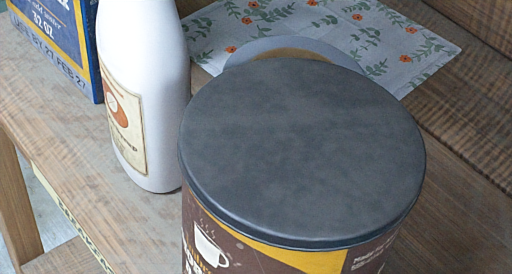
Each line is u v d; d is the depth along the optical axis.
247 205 0.302
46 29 0.526
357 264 0.322
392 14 0.643
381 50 0.603
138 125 0.417
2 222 0.782
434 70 0.590
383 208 0.307
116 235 0.445
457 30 0.635
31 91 0.531
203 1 0.634
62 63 0.535
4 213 0.770
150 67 0.383
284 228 0.294
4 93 0.527
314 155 0.327
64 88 0.537
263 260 0.312
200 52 0.580
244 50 0.512
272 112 0.345
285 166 0.320
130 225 0.451
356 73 0.371
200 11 0.620
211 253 0.335
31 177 1.654
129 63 0.384
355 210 0.305
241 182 0.311
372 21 0.633
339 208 0.305
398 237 0.463
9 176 0.737
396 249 0.455
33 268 0.850
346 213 0.304
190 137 0.327
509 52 0.616
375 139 0.338
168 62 0.386
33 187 1.633
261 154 0.324
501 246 0.464
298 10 0.635
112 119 0.451
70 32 0.491
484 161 0.519
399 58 0.597
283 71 0.368
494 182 0.509
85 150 0.494
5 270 1.471
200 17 0.613
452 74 0.589
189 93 0.417
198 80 0.557
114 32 0.382
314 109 0.349
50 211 1.589
